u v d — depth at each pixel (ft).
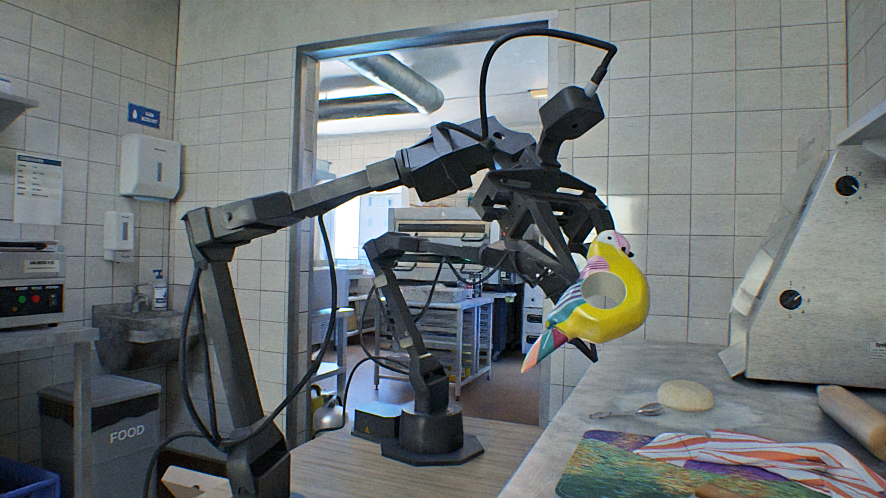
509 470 3.337
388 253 3.821
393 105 17.735
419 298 15.285
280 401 8.857
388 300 3.800
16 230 7.372
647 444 2.804
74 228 8.167
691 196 6.630
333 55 8.933
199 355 9.523
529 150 1.810
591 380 4.327
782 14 6.260
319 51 8.724
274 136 8.973
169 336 8.454
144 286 9.364
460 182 2.102
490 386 16.359
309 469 3.264
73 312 8.176
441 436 3.515
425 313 16.321
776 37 6.285
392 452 3.513
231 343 2.127
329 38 8.621
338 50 8.667
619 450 2.732
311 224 9.145
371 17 8.343
